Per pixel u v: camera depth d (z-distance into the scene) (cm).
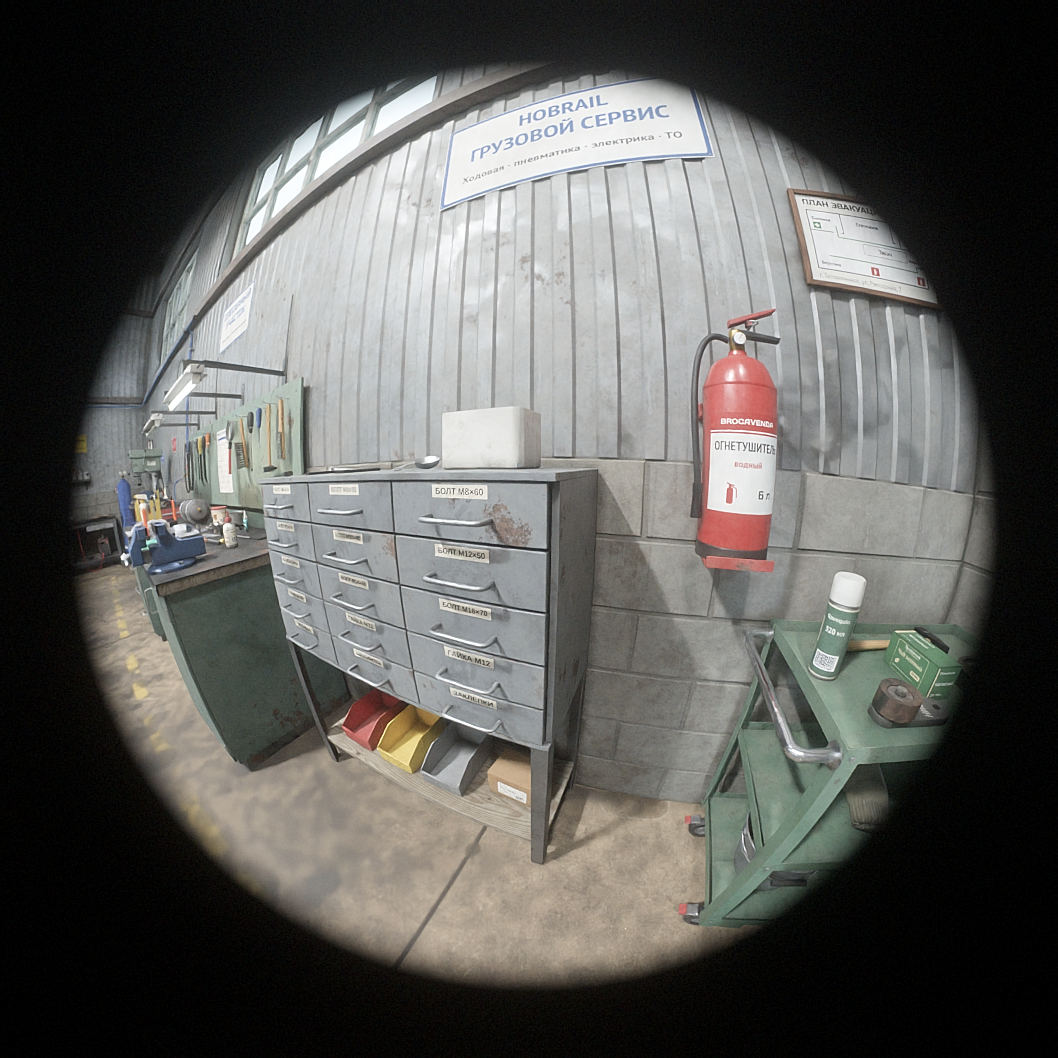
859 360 50.1
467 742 107.3
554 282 73.9
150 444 308.9
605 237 66.3
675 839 73.6
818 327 52.7
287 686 108.5
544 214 70.5
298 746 104.2
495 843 77.1
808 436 60.1
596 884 61.8
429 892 57.3
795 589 66.4
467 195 75.5
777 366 59.7
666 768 88.2
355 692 142.0
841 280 46.2
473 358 87.2
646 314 68.0
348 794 87.6
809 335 54.6
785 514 65.0
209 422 172.9
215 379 160.1
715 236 56.8
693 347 65.8
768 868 30.6
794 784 47.4
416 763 91.8
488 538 52.8
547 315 77.4
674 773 87.0
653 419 73.0
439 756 96.4
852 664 44.6
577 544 62.8
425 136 74.5
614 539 82.3
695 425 58.1
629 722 90.0
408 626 63.8
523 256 75.0
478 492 51.9
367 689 136.4
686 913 44.1
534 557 50.5
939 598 48.4
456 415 63.8
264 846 56.4
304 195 95.5
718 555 57.8
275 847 57.7
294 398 114.3
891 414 49.5
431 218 81.7
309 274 107.2
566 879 64.2
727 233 54.9
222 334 150.2
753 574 70.2
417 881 60.3
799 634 59.6
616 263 67.9
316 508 69.2
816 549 62.9
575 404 79.6
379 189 86.4
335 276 101.5
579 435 81.0
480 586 55.1
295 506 73.1
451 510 54.4
